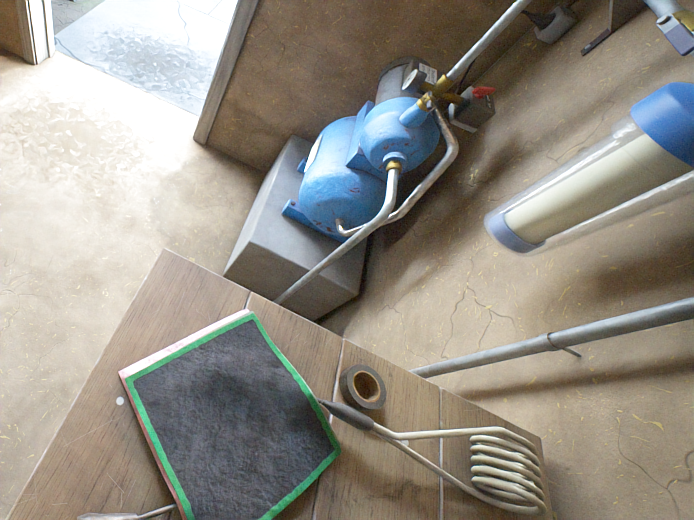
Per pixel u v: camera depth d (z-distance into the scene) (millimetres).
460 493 435
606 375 479
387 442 451
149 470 387
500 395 598
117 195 1554
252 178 1766
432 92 854
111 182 1586
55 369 1141
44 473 369
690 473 374
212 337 472
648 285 483
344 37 1228
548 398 530
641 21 691
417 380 503
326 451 424
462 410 492
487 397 618
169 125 1857
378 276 1150
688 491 370
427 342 810
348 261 1224
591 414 474
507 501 440
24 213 1420
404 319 924
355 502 408
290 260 1182
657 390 427
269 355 472
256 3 1249
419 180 1202
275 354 473
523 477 430
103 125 1765
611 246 549
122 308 1289
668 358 431
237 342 475
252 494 385
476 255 798
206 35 2400
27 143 1613
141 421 406
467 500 432
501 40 1064
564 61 833
